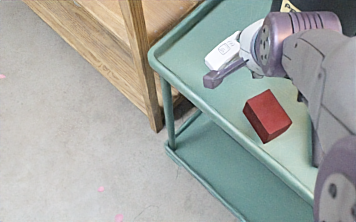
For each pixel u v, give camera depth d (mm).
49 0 1625
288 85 713
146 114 1395
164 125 1525
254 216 1174
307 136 670
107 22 983
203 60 739
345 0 474
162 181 1432
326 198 176
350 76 187
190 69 732
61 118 1549
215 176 1229
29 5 1617
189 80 722
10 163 1475
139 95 1429
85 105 1570
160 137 1504
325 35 269
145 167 1456
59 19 1582
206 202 1396
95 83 1612
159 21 981
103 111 1557
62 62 1659
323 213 180
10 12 1778
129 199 1407
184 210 1386
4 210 1401
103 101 1576
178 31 737
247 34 472
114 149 1488
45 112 1561
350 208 150
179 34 750
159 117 1393
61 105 1573
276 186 1211
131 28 847
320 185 186
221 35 763
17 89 1609
